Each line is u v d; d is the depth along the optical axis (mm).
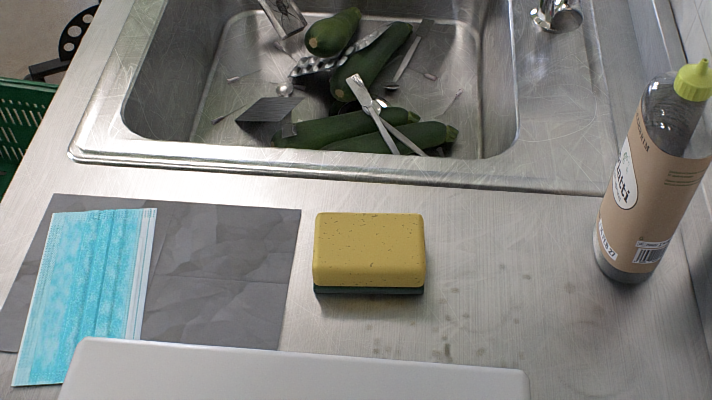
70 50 2280
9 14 2393
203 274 672
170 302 653
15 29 2345
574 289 662
